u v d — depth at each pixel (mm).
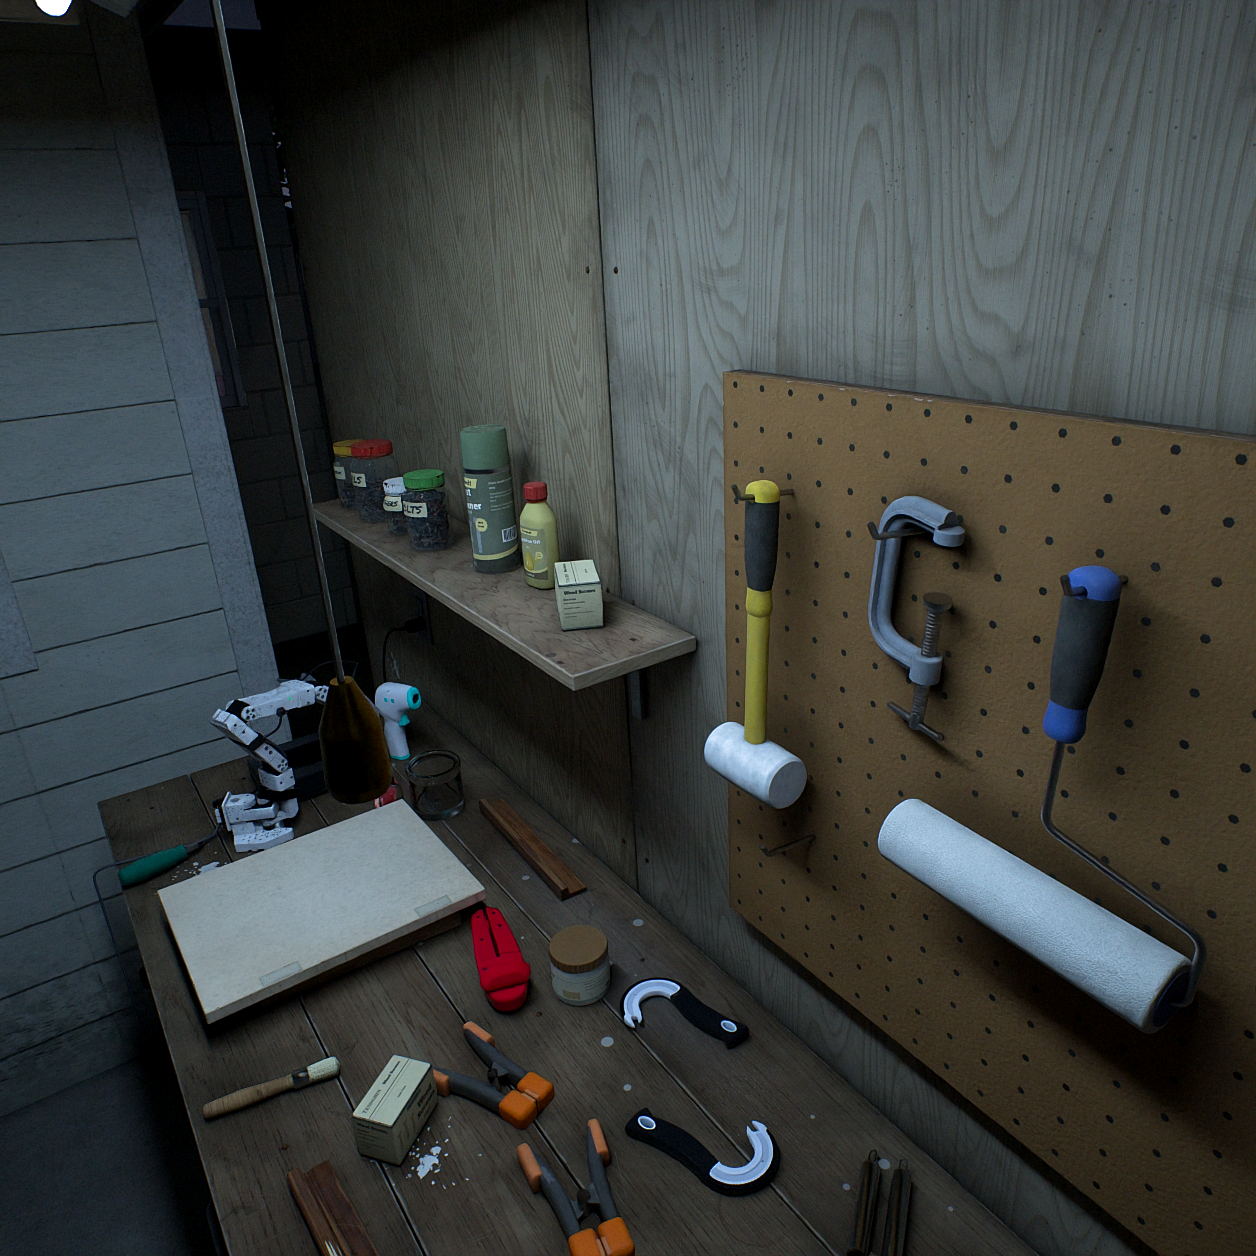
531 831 1566
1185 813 643
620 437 1149
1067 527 661
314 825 1632
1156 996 618
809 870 1013
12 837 2015
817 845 990
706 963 1280
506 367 1348
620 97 984
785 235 844
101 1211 1945
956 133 682
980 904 718
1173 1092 707
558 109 1081
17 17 1025
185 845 1585
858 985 994
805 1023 1143
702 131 897
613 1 955
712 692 1126
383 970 1298
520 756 1682
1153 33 561
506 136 1189
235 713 1496
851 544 838
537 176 1153
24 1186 2007
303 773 1695
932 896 867
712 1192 976
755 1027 1174
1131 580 632
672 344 1018
